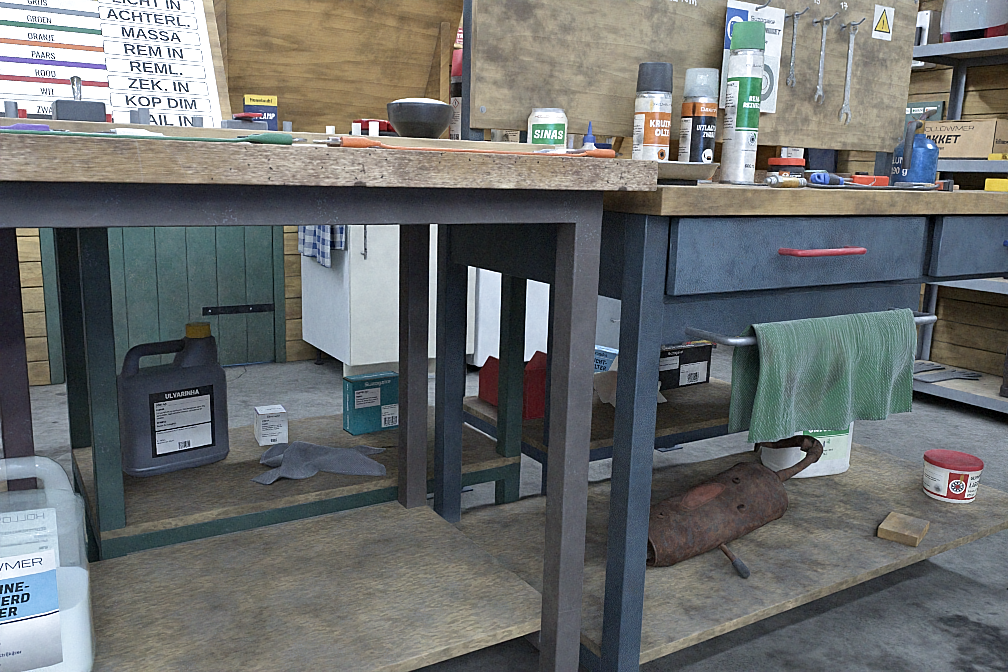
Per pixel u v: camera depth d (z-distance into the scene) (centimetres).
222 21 129.2
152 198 74.6
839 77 182.5
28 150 64.8
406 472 147.3
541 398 204.5
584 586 136.6
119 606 113.4
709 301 112.5
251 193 79.1
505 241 132.5
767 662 151.9
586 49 146.6
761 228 112.2
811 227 117.5
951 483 176.0
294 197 81.3
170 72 113.9
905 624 166.4
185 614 111.9
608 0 147.2
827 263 120.8
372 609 114.5
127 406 155.7
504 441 176.3
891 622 167.0
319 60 142.4
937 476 177.6
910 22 191.8
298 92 144.3
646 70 142.0
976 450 276.2
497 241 134.5
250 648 104.5
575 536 108.8
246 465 167.4
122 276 328.5
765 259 113.7
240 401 307.3
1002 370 339.8
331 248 322.5
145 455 158.0
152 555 128.2
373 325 324.9
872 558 149.8
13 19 105.8
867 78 187.4
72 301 169.2
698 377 242.7
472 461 173.6
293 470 161.9
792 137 178.1
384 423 192.1
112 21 112.1
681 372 238.2
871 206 121.5
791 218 115.0
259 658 102.4
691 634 123.3
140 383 155.6
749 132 154.4
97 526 138.5
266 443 179.7
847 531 161.0
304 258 359.6
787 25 171.3
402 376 145.5
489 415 206.3
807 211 114.3
